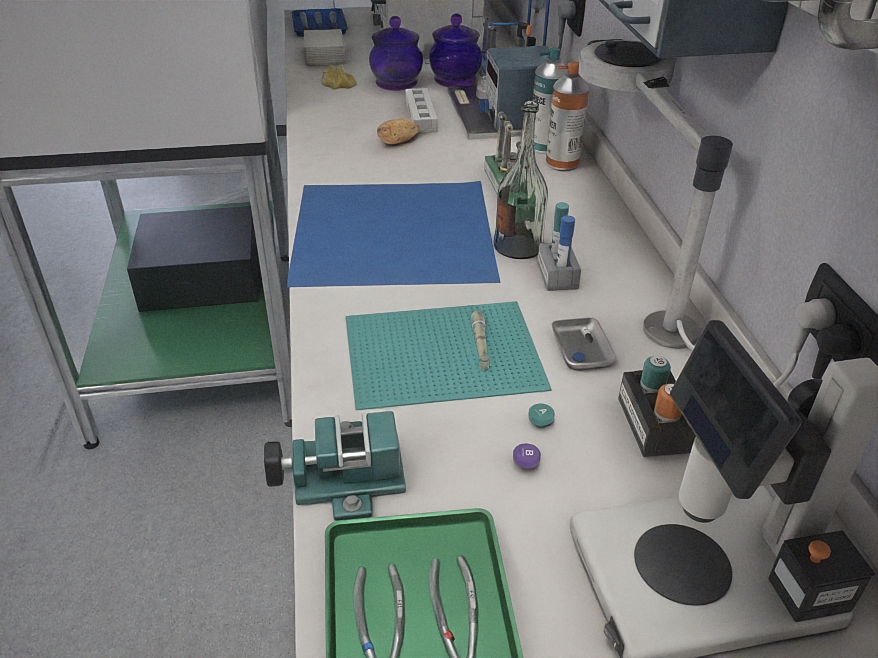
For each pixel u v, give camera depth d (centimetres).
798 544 76.2
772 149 100.2
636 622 76.3
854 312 85.9
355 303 121.4
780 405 61.7
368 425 92.5
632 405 99.5
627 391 101.1
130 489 208.2
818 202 91.9
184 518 200.9
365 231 137.6
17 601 182.5
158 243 230.6
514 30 213.2
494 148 163.5
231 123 168.2
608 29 151.2
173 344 218.2
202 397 235.5
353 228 138.4
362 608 79.5
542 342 114.4
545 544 87.1
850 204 86.4
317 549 86.3
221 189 334.7
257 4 187.6
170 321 226.2
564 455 97.3
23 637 175.7
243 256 225.6
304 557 85.5
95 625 177.9
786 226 98.6
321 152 161.5
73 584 186.0
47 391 237.1
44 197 327.9
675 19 93.0
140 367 210.7
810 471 71.5
